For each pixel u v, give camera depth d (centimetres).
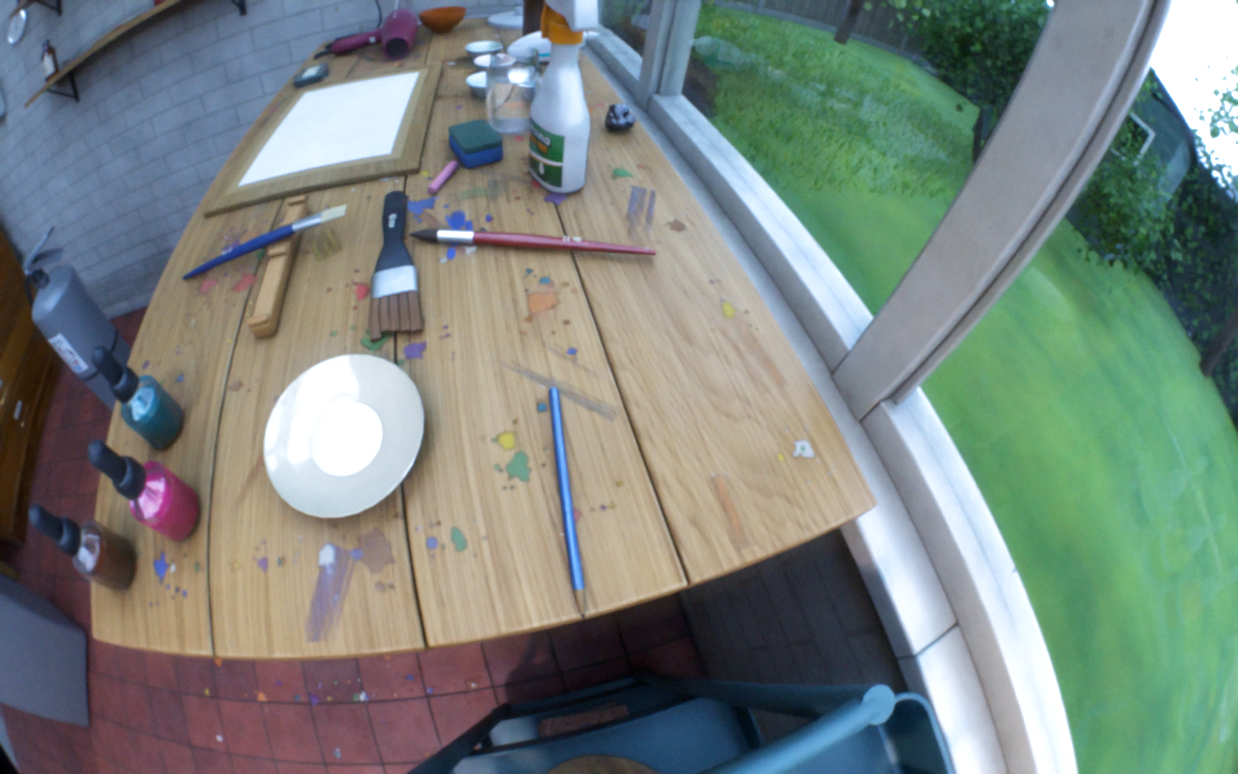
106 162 67.7
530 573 25.0
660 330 37.9
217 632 17.3
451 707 73.4
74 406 80.8
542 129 42.2
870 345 38.1
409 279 36.0
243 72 80.3
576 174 46.0
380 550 23.9
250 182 42.6
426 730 68.7
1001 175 22.3
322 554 22.8
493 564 24.9
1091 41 12.3
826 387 43.4
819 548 45.9
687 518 28.6
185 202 98.4
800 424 34.3
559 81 38.7
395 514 25.5
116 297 102.9
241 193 41.2
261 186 42.2
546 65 74.1
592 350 35.6
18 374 54.2
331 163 46.0
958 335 30.4
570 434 31.1
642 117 74.3
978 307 28.1
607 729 38.2
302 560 22.2
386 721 67.6
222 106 84.0
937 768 15.4
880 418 38.5
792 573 51.7
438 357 33.1
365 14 86.3
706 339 38.1
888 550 33.6
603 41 92.1
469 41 82.0
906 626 29.4
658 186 51.4
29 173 41.5
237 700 57.6
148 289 111.0
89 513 64.9
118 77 52.5
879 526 34.9
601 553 26.4
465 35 85.3
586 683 82.1
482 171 48.8
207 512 21.8
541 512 27.4
